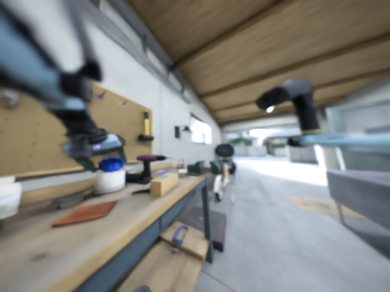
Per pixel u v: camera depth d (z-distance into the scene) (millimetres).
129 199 322
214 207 1270
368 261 629
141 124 700
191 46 1074
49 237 183
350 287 515
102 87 511
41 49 74
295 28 940
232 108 2569
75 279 131
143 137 623
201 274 588
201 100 2078
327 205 1237
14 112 299
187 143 1357
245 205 1294
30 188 320
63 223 213
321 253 684
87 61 107
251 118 3669
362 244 738
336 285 524
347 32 985
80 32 79
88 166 241
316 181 2118
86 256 147
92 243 168
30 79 84
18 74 76
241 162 5529
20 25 57
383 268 591
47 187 340
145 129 676
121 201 311
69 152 150
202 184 651
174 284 445
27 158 310
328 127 2698
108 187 378
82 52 98
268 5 783
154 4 760
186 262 531
